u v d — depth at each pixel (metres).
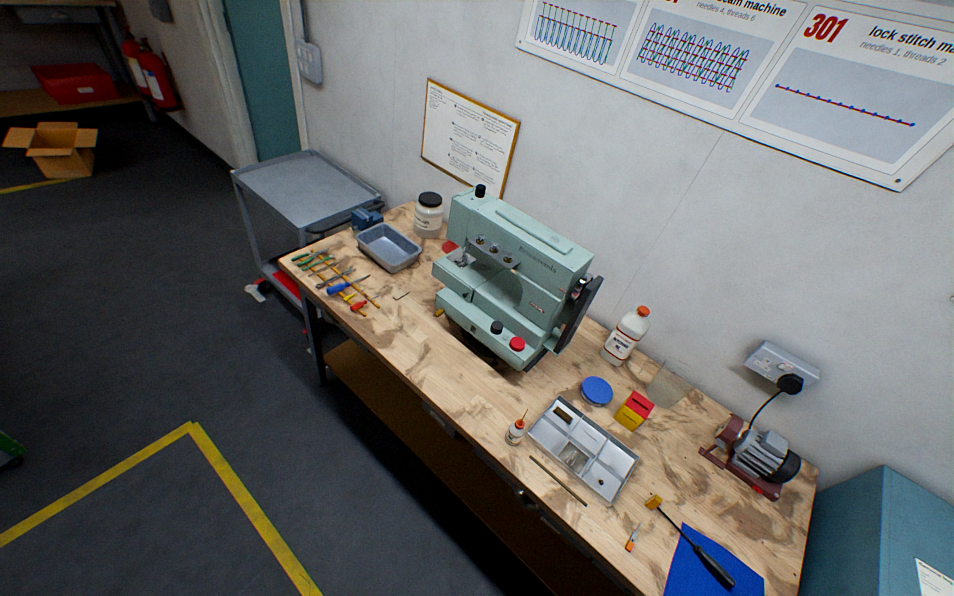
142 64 3.014
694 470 1.180
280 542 1.631
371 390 1.941
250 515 1.681
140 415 1.898
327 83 1.951
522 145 1.401
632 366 1.420
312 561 1.604
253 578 1.543
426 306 1.473
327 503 1.754
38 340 2.089
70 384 1.955
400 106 1.700
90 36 3.537
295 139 3.250
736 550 1.044
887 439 1.096
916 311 0.936
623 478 1.103
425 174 1.796
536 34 1.187
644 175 1.178
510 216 1.124
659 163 1.136
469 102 1.449
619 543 1.011
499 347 1.223
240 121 2.898
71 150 2.875
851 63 0.820
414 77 1.576
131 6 3.046
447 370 1.294
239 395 2.034
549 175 1.386
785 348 1.148
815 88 0.865
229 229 2.881
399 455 1.945
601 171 1.258
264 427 1.942
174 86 3.255
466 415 1.193
